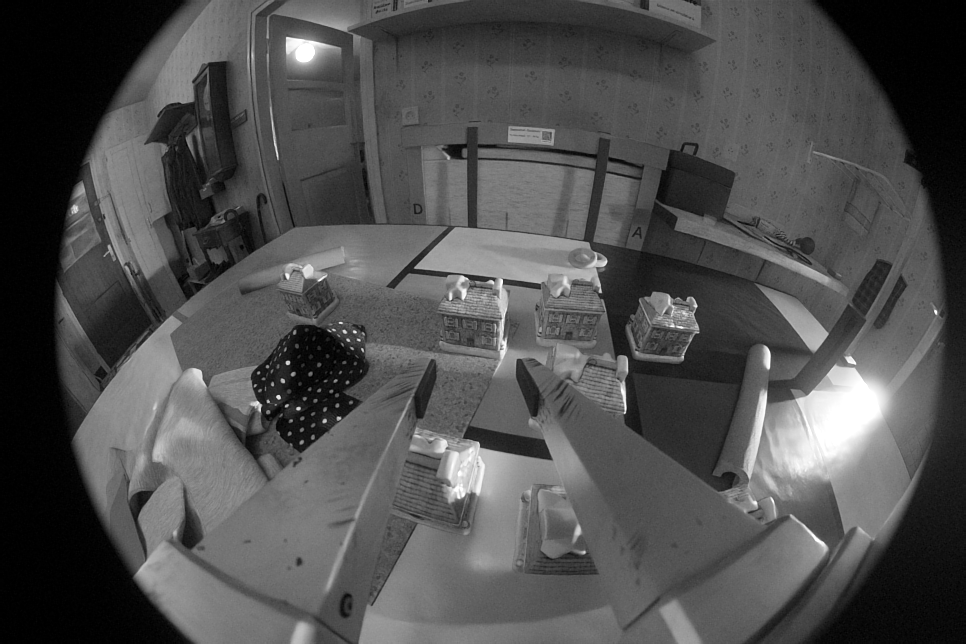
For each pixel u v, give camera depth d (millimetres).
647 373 244
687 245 956
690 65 504
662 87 599
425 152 532
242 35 416
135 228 775
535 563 85
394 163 963
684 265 473
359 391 211
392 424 53
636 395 222
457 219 632
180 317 274
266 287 347
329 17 1082
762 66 369
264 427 161
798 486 116
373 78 715
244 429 141
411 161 544
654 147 426
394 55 652
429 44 626
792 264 443
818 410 175
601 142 449
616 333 292
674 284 400
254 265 429
